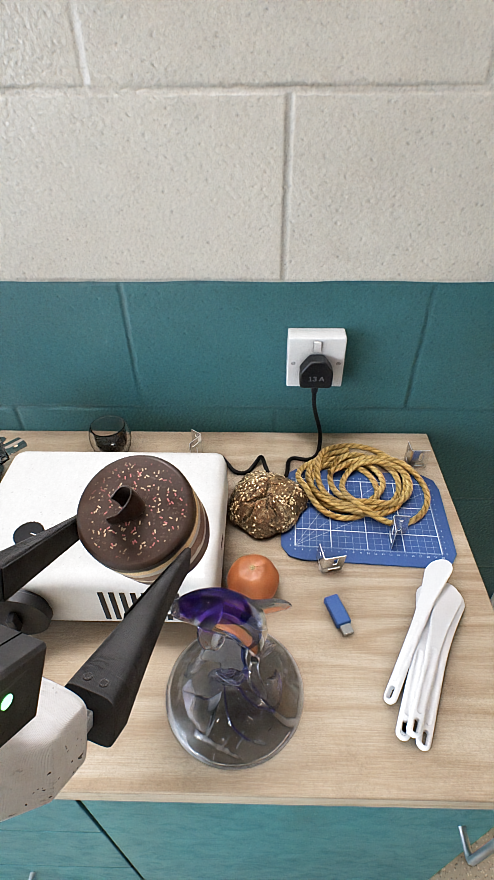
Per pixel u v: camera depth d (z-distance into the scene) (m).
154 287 0.715
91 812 0.605
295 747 0.504
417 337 0.758
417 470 0.805
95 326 0.757
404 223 0.650
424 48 0.533
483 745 0.504
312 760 0.495
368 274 0.696
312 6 0.513
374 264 0.686
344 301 0.722
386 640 0.589
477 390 0.819
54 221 0.658
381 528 0.712
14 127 0.589
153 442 0.862
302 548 0.687
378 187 0.623
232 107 0.571
